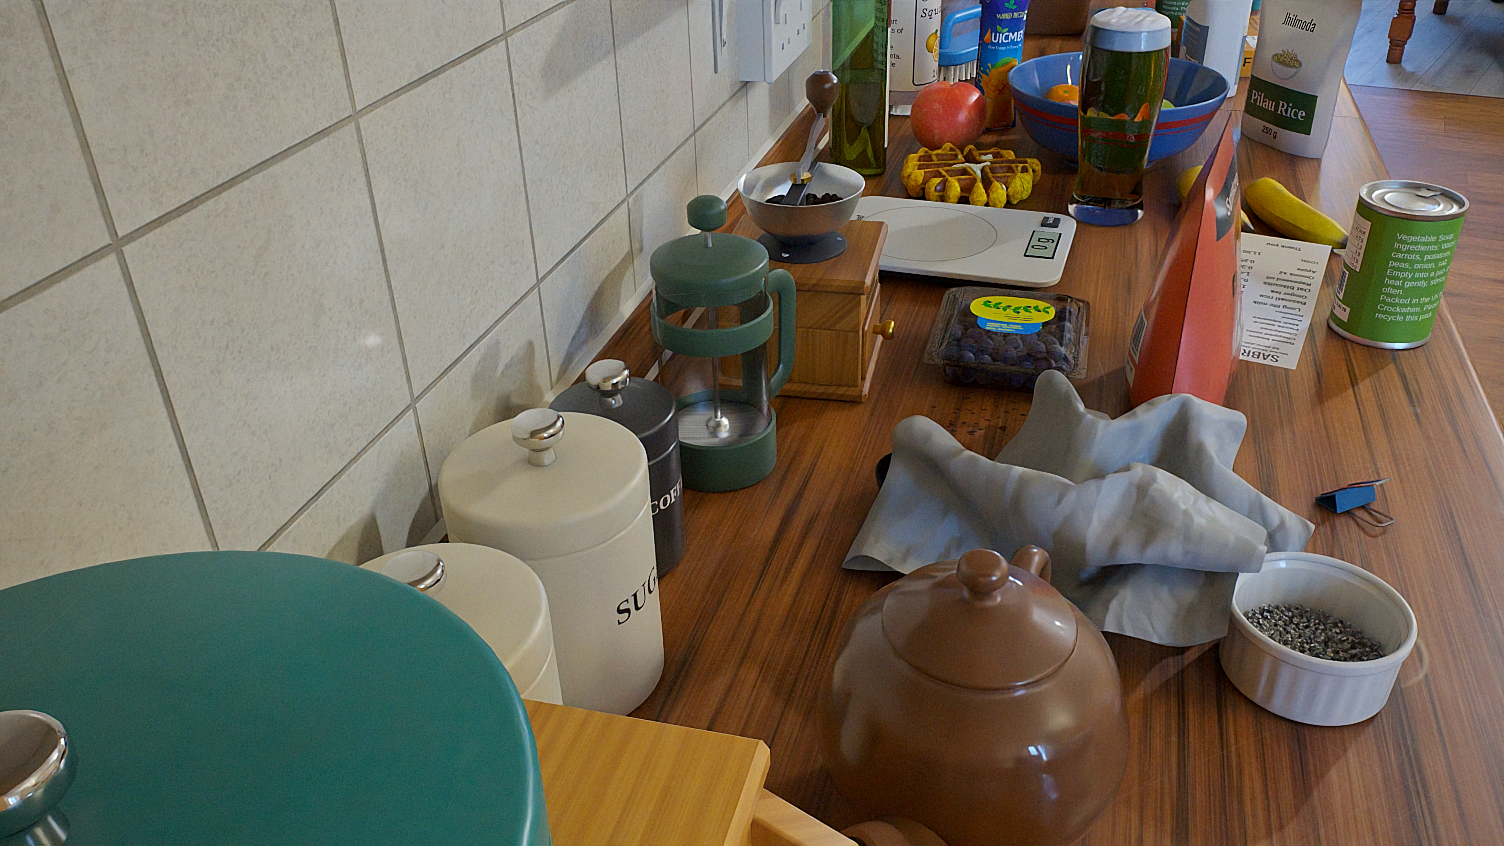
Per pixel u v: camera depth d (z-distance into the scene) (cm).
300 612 27.5
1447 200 90.7
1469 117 426.9
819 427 85.4
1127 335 96.2
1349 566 63.5
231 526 49.3
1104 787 49.2
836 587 70.1
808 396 88.5
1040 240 107.8
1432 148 400.1
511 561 51.3
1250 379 89.7
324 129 51.9
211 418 47.3
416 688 25.3
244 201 47.6
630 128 85.2
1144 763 58.2
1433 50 503.7
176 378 45.2
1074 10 175.9
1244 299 100.9
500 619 47.9
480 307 67.3
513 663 46.2
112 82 40.6
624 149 84.7
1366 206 90.4
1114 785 49.8
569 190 76.7
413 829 22.1
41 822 21.5
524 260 71.8
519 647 46.7
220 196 46.3
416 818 22.3
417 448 62.6
